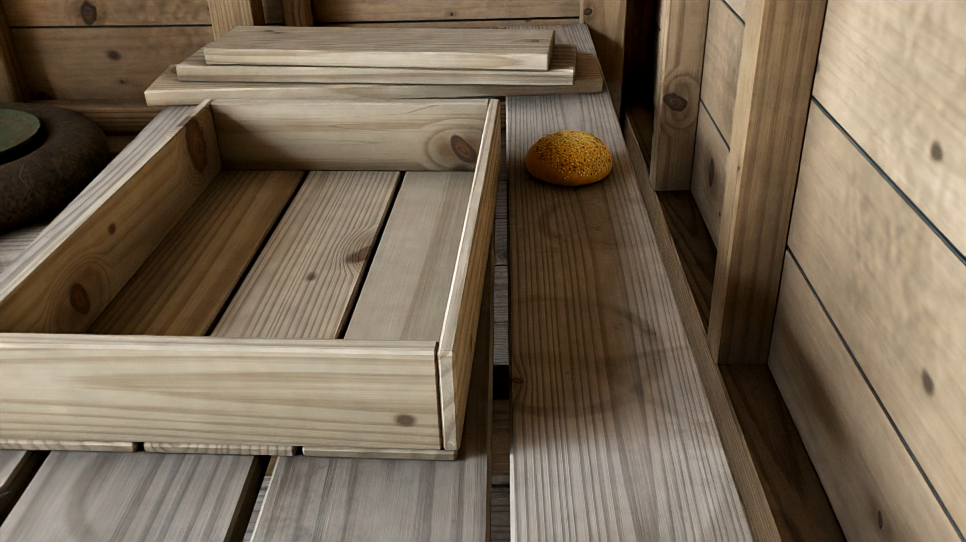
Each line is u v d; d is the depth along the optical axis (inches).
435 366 17.33
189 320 23.07
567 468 18.25
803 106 25.40
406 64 37.65
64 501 17.88
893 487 20.32
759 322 29.05
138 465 18.72
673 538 16.56
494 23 53.08
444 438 18.21
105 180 31.83
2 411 18.72
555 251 26.33
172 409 18.35
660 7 49.63
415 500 17.58
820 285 24.75
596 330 22.62
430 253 25.86
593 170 29.82
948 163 17.59
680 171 41.46
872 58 21.13
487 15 52.85
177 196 27.94
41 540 17.00
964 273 17.04
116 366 17.90
